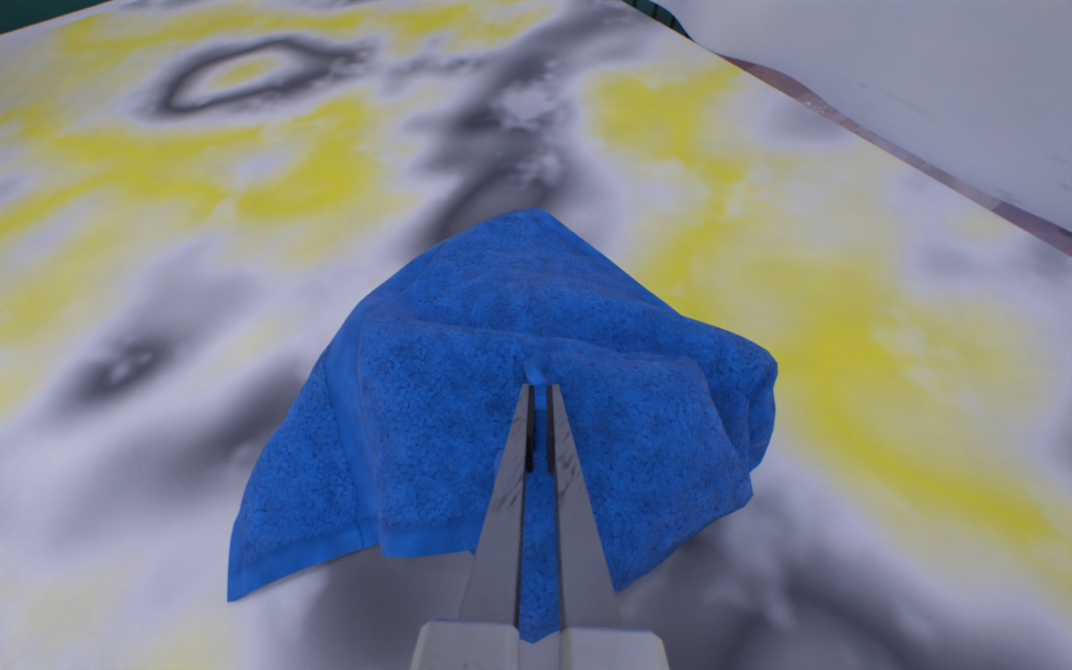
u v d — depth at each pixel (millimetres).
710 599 170
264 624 175
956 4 234
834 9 288
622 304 188
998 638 158
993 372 208
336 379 195
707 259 251
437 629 67
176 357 240
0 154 345
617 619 71
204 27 430
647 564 154
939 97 258
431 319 222
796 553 176
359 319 199
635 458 152
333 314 248
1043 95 224
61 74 402
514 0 419
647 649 63
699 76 340
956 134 260
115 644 174
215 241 283
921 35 251
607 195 282
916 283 235
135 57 409
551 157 303
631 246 260
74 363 242
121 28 440
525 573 149
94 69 402
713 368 172
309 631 173
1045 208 248
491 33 391
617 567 150
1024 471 186
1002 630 159
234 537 186
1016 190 252
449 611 173
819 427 200
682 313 234
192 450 213
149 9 458
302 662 168
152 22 442
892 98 277
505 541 86
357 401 188
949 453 191
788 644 161
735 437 176
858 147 290
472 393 179
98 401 230
